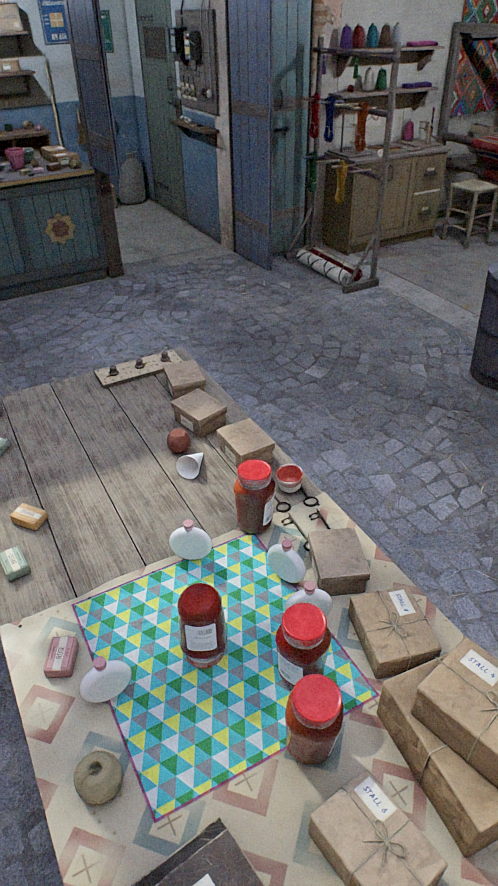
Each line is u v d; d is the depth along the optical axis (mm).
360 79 4757
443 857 891
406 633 1140
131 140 6417
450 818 899
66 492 1585
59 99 5878
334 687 934
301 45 4322
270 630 1226
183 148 5518
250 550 1404
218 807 957
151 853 905
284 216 5028
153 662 1171
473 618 2157
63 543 1436
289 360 3698
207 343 3900
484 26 4629
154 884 857
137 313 4297
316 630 1019
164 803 962
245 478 1342
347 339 3906
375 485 2751
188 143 5390
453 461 2881
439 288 4544
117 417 1863
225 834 909
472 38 5028
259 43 3973
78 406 1918
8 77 5572
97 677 1048
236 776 994
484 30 4640
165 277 4838
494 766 850
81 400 1946
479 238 5454
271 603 1280
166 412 1879
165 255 5249
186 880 861
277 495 1558
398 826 862
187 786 983
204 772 1001
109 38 5795
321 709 907
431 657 1126
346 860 829
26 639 1220
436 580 2302
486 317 3234
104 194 4460
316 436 3063
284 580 1330
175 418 1833
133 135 6399
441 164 5091
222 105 4639
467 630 2116
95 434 1793
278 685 1127
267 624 1237
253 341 3912
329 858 877
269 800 964
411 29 4732
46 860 1563
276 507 1514
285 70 4368
